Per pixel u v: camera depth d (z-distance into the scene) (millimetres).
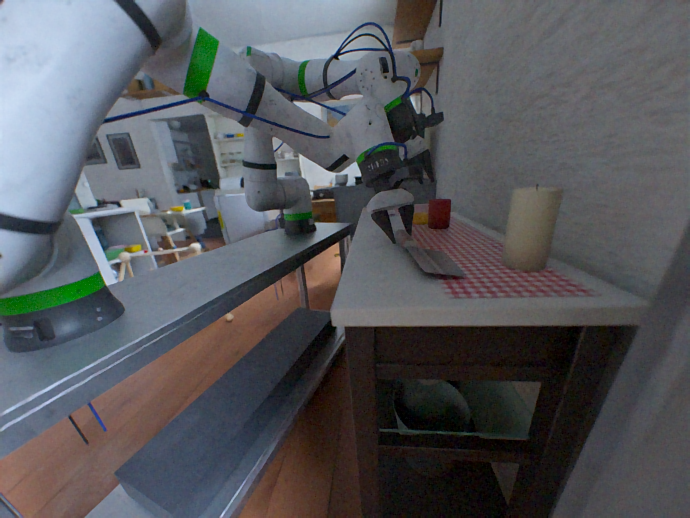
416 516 586
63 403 331
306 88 840
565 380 356
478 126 797
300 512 731
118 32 270
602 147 370
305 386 990
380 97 601
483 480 644
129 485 619
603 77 365
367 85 603
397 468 684
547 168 488
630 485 183
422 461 634
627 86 331
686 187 272
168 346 455
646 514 181
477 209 827
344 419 1001
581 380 350
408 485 645
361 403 408
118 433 1015
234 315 1867
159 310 500
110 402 1170
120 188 4556
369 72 585
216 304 547
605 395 379
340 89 794
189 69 437
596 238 385
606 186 366
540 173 509
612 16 348
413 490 634
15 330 390
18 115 240
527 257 387
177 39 376
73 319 420
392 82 587
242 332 1646
